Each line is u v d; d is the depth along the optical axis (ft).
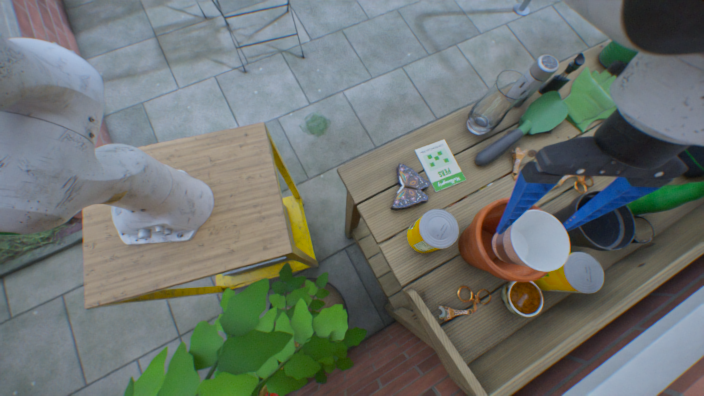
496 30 6.283
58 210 1.058
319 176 5.033
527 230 1.287
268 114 5.319
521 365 1.451
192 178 2.136
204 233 2.123
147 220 1.818
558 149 0.800
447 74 5.852
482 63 5.994
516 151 2.121
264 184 2.261
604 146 0.750
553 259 1.149
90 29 5.599
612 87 0.691
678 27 0.374
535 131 2.216
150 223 1.845
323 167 5.089
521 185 0.907
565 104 2.252
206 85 5.408
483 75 5.906
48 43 1.106
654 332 1.226
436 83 5.770
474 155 2.167
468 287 1.870
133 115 5.133
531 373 1.397
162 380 1.142
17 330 4.068
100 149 1.449
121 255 2.041
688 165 2.146
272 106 5.373
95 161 1.215
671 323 1.223
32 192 0.980
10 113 0.972
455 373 1.572
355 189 2.026
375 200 2.012
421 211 2.011
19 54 0.854
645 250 1.930
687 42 0.391
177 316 4.254
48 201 1.021
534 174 0.836
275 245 2.132
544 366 1.410
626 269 1.820
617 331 1.551
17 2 4.319
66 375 3.954
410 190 1.980
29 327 4.089
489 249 1.934
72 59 1.140
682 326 1.198
